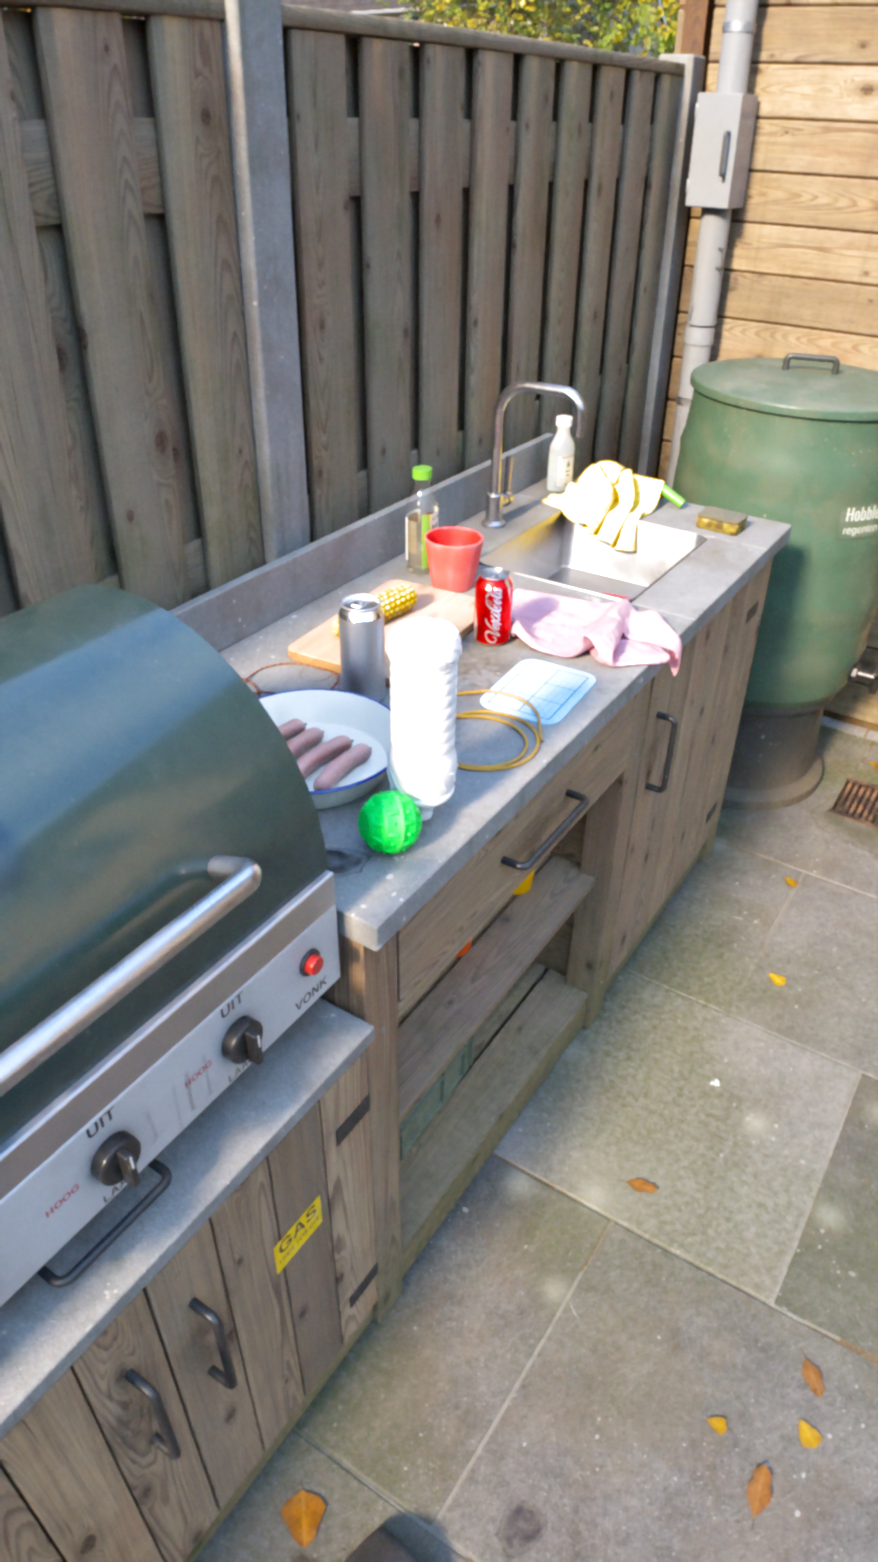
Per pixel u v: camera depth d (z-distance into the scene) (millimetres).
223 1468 1269
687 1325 1620
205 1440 1194
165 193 1347
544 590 1850
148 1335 999
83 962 818
